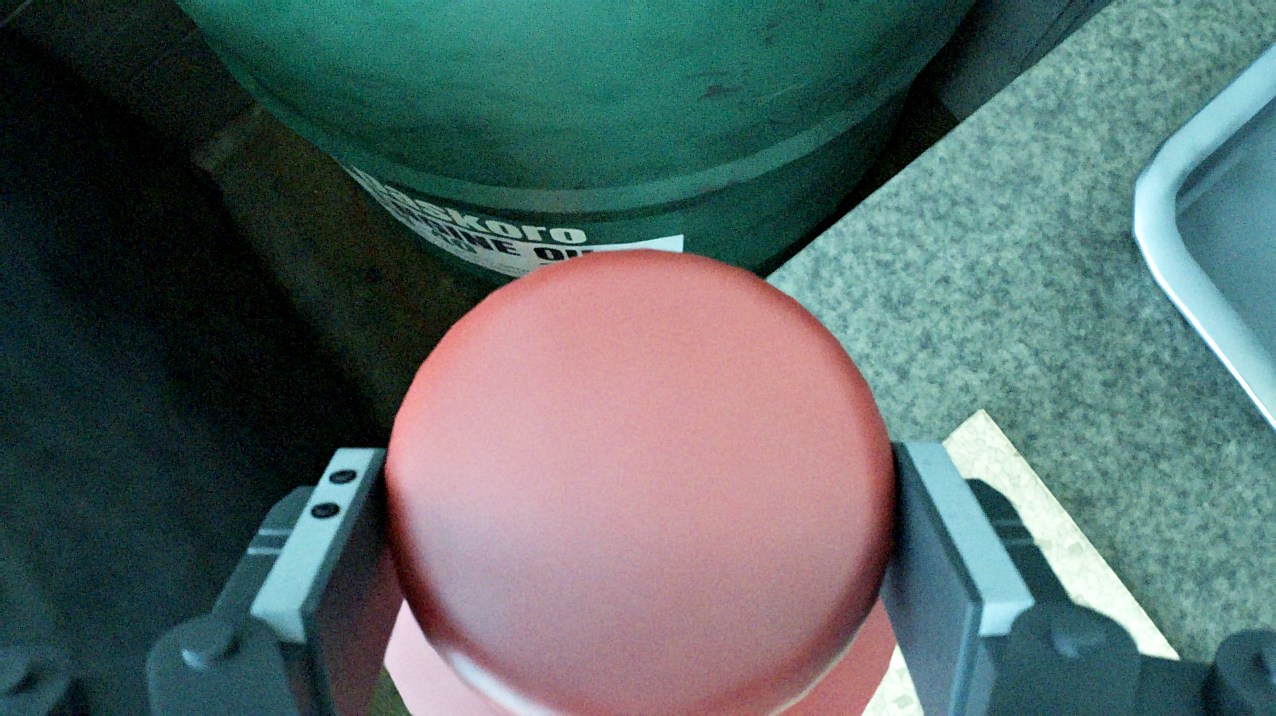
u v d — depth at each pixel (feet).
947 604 0.333
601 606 0.364
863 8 1.362
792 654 0.360
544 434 0.386
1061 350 0.878
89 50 3.076
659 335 0.401
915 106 3.888
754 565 0.369
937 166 0.905
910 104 3.890
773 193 2.197
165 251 2.639
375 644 0.383
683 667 0.357
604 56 1.259
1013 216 0.896
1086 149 0.901
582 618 0.362
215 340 2.515
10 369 1.444
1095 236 0.890
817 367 0.398
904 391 0.879
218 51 1.942
